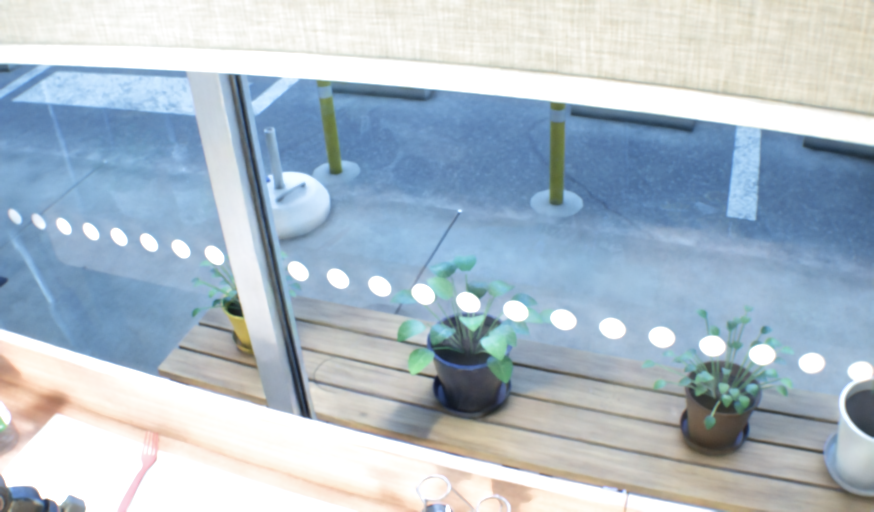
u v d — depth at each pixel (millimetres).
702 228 3140
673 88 740
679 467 1445
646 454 1486
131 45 950
